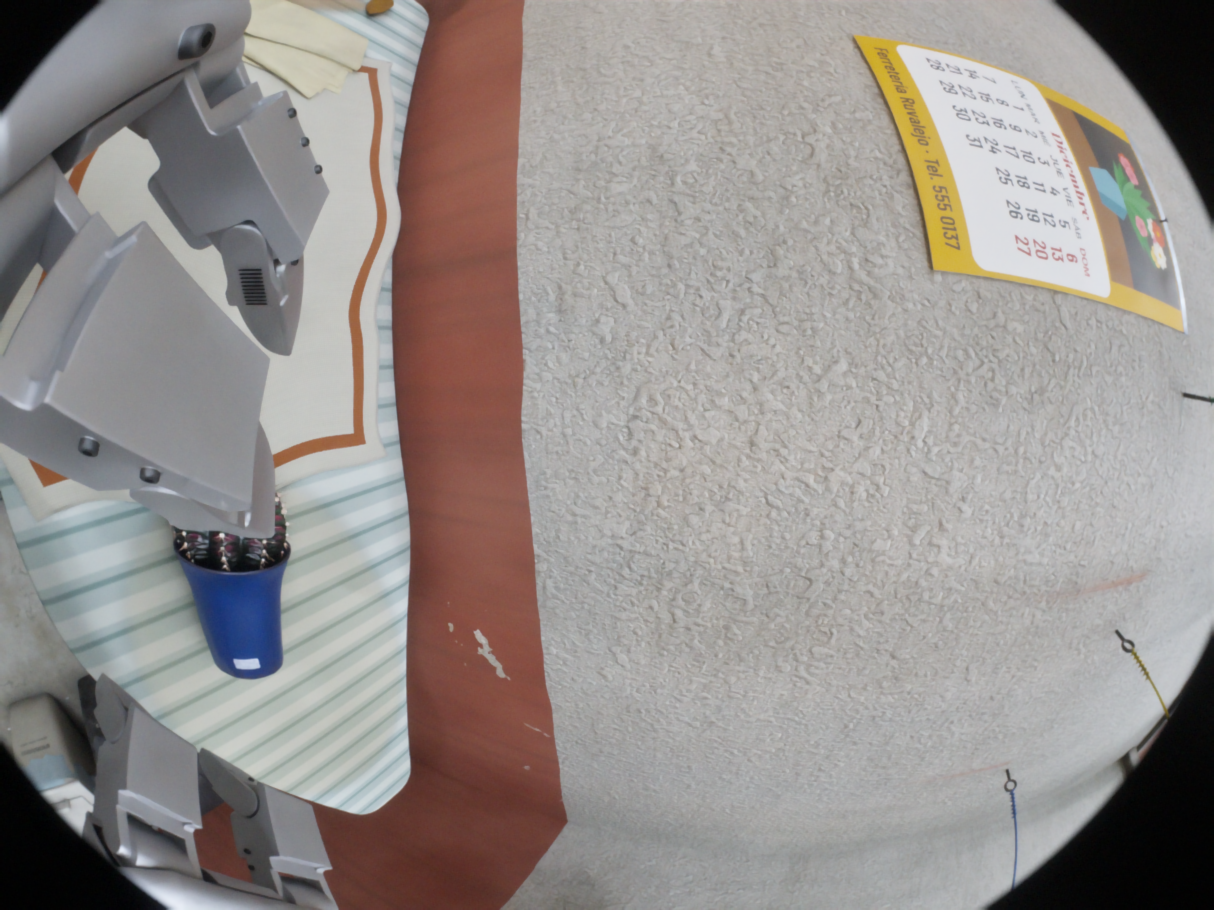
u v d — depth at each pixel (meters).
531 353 0.340
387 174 0.314
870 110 0.187
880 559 0.255
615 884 0.326
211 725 0.156
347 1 0.174
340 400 0.311
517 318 0.338
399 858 0.346
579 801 0.461
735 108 0.231
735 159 0.244
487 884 0.317
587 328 0.317
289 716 0.226
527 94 0.292
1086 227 0.114
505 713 0.456
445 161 0.338
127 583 0.136
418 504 0.426
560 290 0.319
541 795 0.494
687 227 0.271
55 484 0.097
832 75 0.188
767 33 0.194
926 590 0.239
